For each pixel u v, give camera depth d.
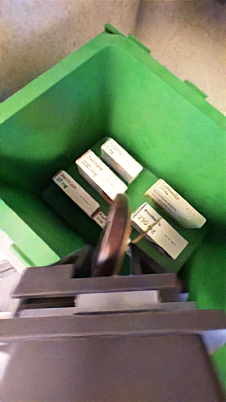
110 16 0.288
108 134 0.376
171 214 0.334
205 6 0.255
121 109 0.295
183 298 0.096
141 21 0.336
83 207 0.284
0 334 0.063
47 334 0.062
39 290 0.077
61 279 0.081
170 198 0.293
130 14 0.316
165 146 0.286
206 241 0.334
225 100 0.327
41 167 0.283
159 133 0.274
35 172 0.280
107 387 0.051
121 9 0.293
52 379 0.054
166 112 0.237
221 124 0.202
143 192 0.365
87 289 0.075
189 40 0.300
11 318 0.068
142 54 0.214
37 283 0.080
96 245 0.332
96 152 0.375
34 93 0.188
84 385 0.052
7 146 0.202
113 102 0.294
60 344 0.061
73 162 0.358
